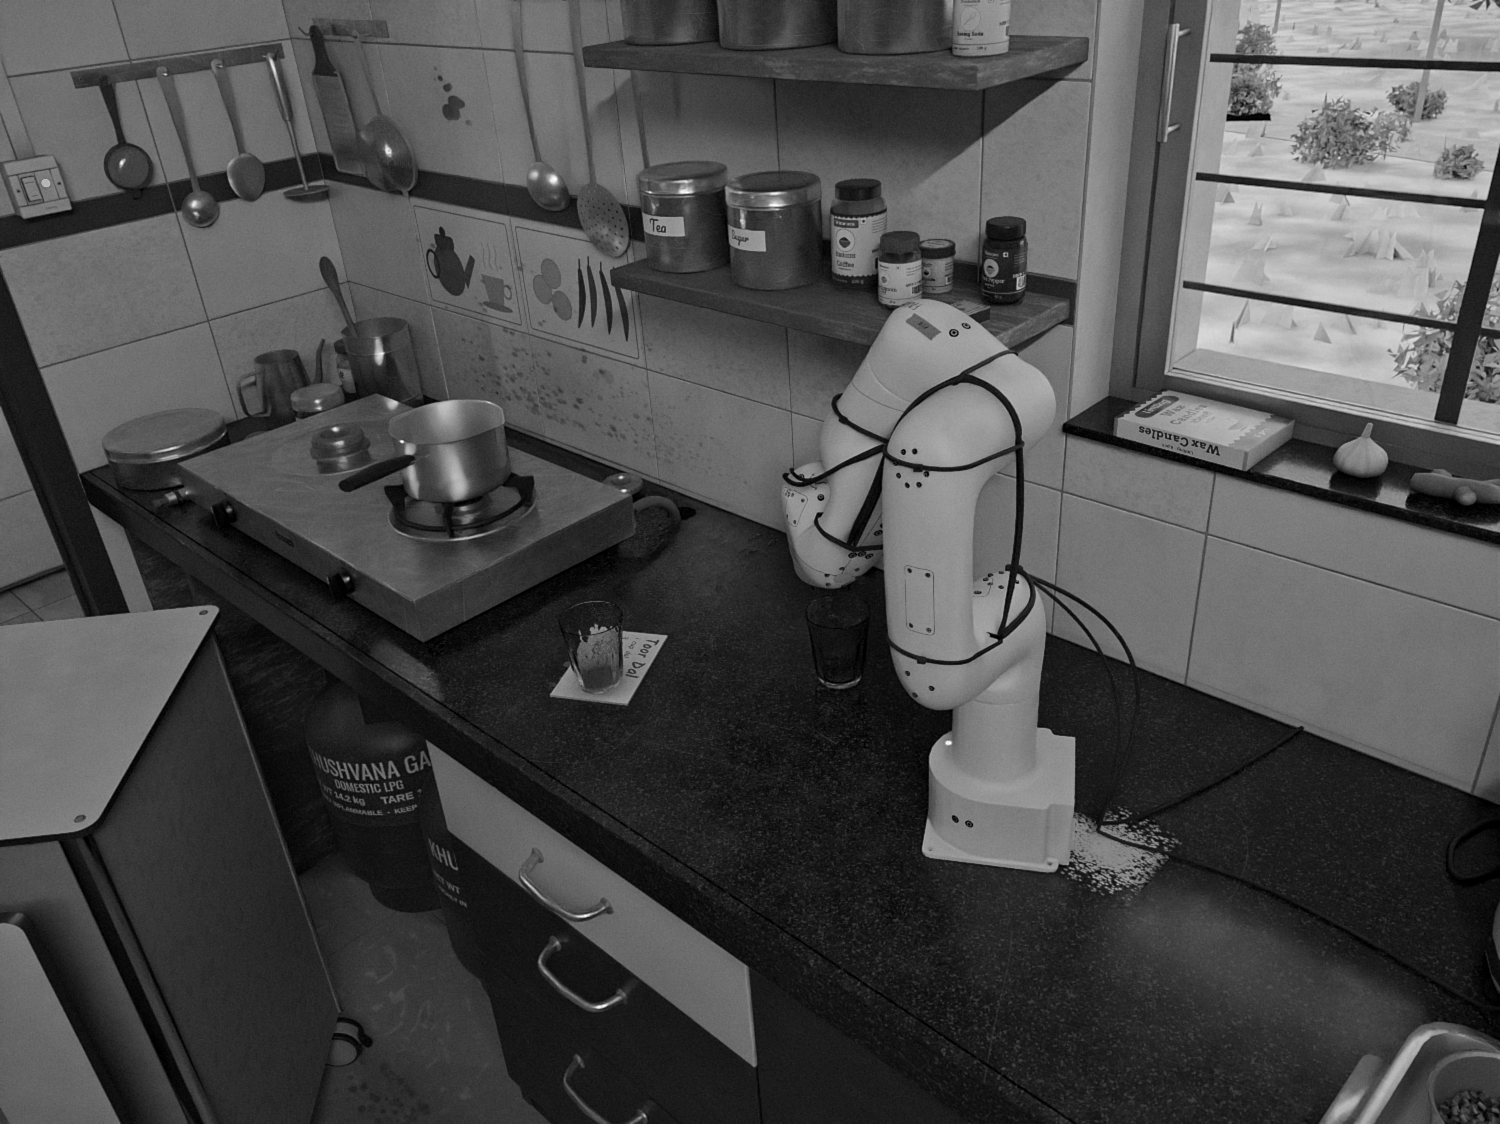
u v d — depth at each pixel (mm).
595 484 1767
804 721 1371
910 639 981
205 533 1898
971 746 1125
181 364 2210
